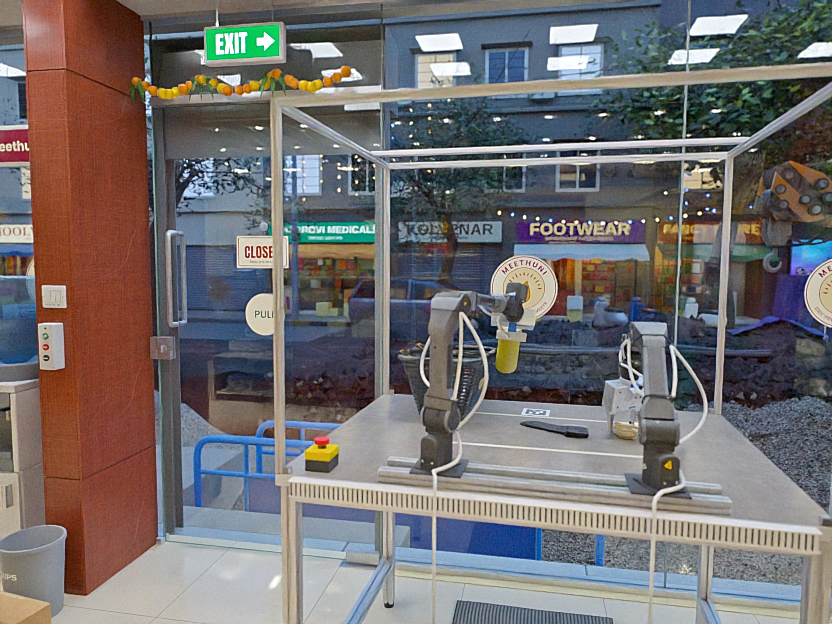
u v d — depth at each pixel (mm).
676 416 1339
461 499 1363
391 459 1528
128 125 2722
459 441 1449
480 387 2084
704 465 1590
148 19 2784
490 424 1982
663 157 2117
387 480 1447
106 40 2571
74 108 2401
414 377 1995
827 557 1232
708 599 2157
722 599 2505
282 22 2506
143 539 2896
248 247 2779
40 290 2452
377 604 2489
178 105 2813
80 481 2488
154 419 2960
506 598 2541
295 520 1513
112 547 2679
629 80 1245
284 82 2608
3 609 1926
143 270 2851
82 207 2455
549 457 1647
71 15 2374
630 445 1762
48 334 2397
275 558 2870
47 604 1955
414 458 1538
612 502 1327
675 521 1261
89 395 2518
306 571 2751
